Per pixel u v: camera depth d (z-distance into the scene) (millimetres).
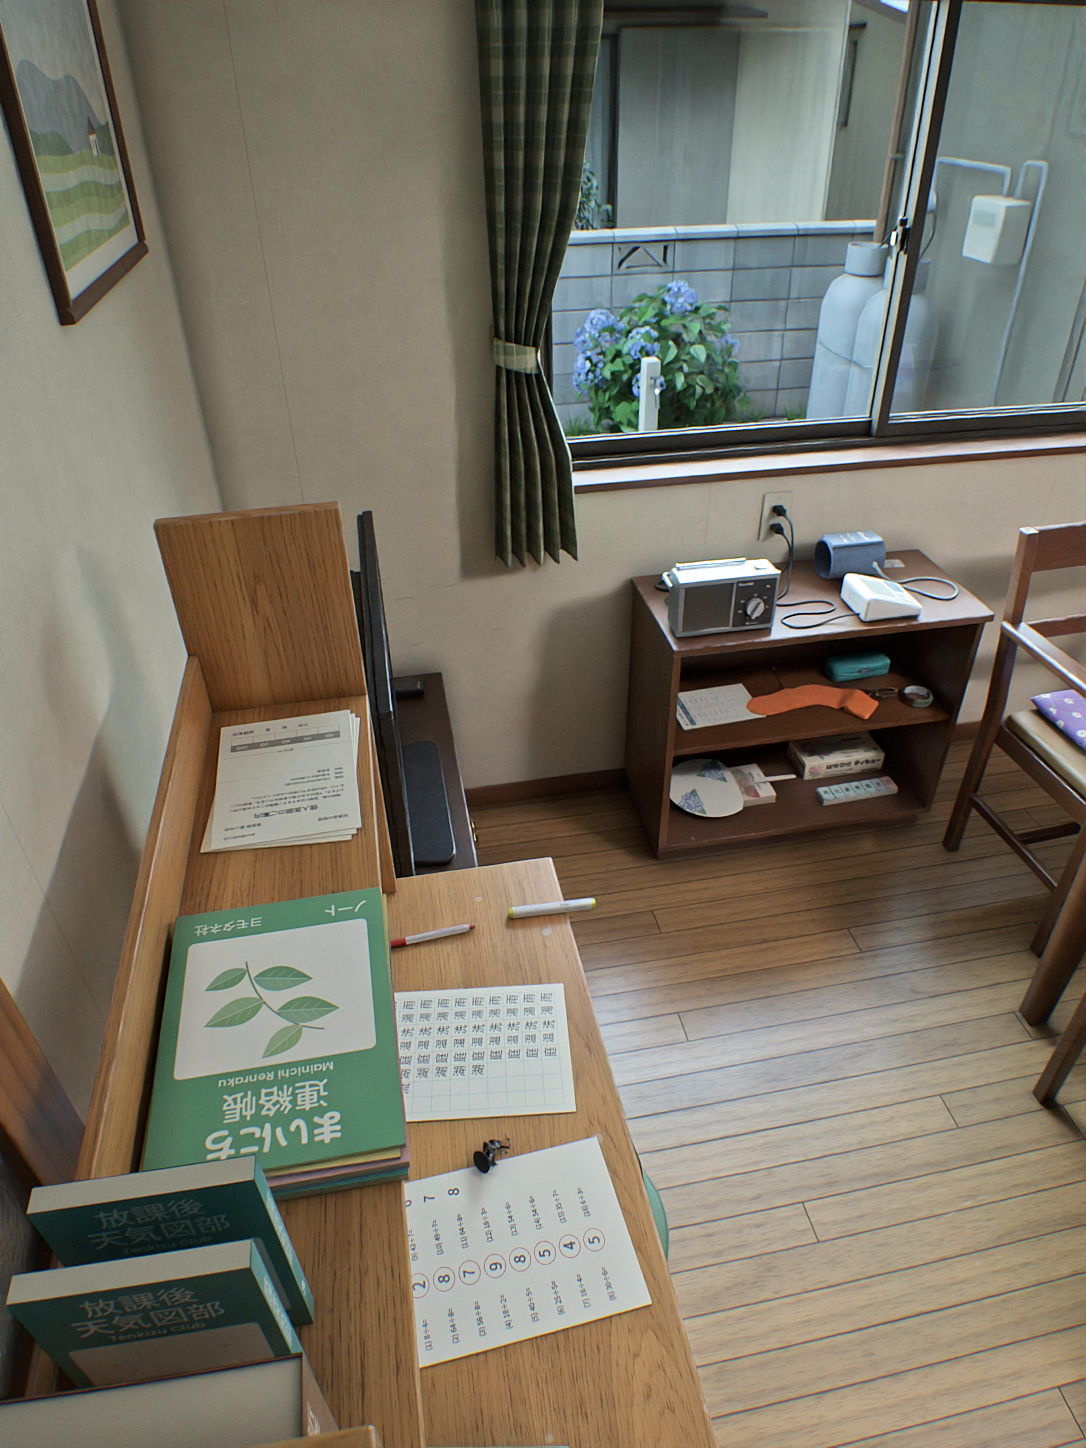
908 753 2464
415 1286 896
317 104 1596
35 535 885
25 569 851
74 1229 462
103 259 1204
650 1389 819
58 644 915
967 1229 1614
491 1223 946
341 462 1975
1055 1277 1539
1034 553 1958
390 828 1445
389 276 1781
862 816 2394
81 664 976
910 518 2300
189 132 1585
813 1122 1795
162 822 831
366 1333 560
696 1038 1959
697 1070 1897
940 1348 1460
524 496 2051
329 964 766
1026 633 1997
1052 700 2094
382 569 2134
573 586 2247
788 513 2225
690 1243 1614
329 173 1661
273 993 743
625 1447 783
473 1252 922
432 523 2091
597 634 2338
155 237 1582
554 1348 850
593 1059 1103
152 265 1536
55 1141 650
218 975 759
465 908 1305
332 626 1072
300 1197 631
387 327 1834
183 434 1649
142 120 1562
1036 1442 1344
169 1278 422
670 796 2440
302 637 1074
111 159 1294
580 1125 1034
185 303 1743
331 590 1046
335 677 1112
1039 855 2370
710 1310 1523
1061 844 2400
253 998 739
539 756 2530
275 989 746
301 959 771
